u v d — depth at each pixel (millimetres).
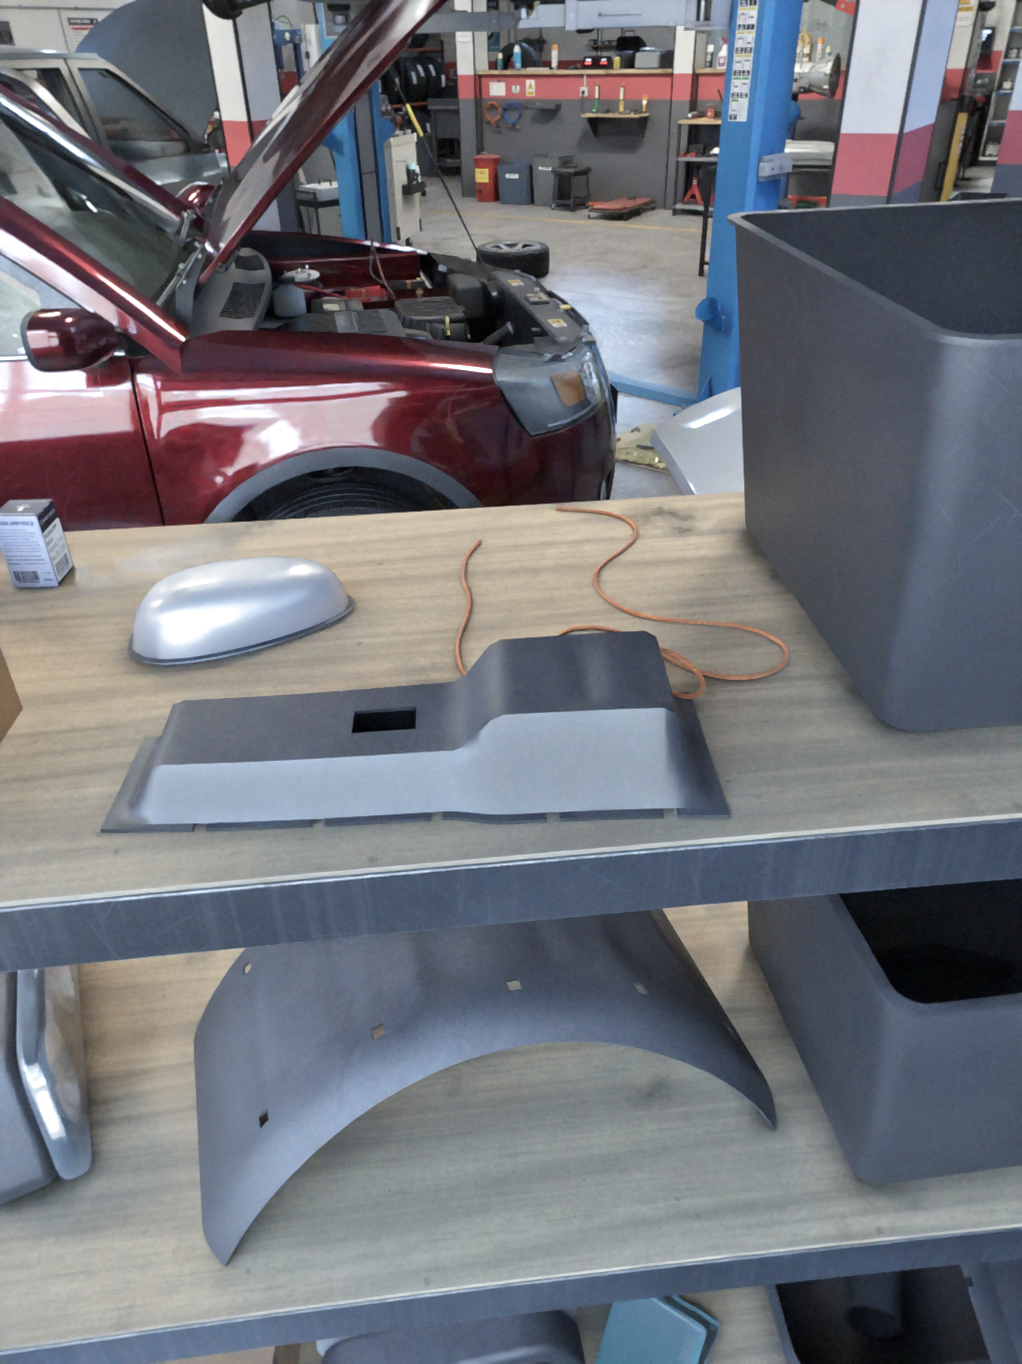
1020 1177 1037
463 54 11728
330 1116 940
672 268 8524
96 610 964
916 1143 975
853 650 808
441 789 696
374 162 6530
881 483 698
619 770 688
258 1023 1073
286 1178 941
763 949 1228
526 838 676
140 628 873
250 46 5781
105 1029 1213
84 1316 945
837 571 815
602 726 677
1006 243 996
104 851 675
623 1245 985
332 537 1095
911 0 4080
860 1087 955
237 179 2670
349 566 1034
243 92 5832
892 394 657
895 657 731
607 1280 974
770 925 1173
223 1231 971
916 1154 991
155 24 7413
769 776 727
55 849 678
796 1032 1148
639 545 1061
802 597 921
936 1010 815
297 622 907
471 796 695
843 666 838
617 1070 1148
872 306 649
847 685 825
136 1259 986
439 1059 946
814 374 797
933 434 615
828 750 751
